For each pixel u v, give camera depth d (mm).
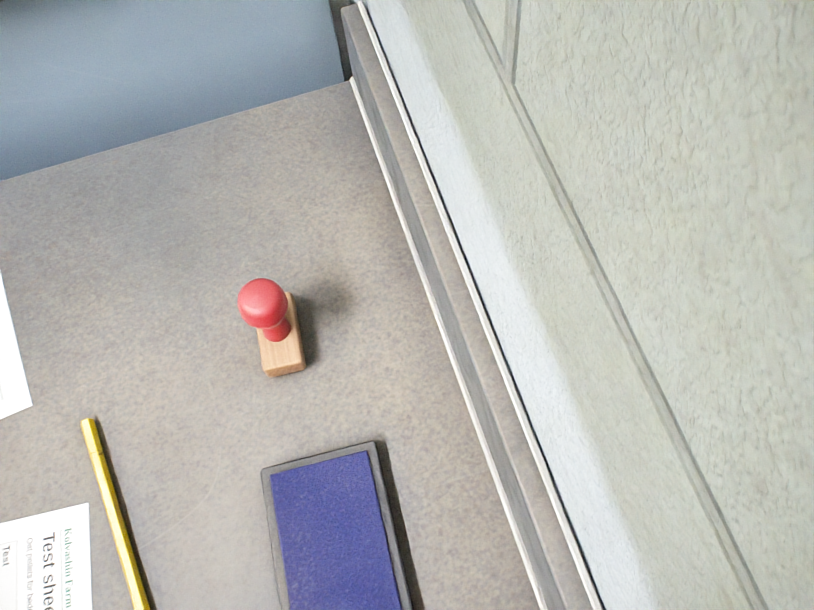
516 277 338
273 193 561
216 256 541
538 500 387
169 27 559
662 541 247
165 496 470
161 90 607
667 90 153
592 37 181
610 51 174
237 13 567
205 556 454
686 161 155
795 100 116
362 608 424
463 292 439
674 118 154
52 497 474
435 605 435
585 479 326
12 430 494
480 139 325
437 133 421
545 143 240
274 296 450
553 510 385
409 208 494
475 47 288
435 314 510
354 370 498
